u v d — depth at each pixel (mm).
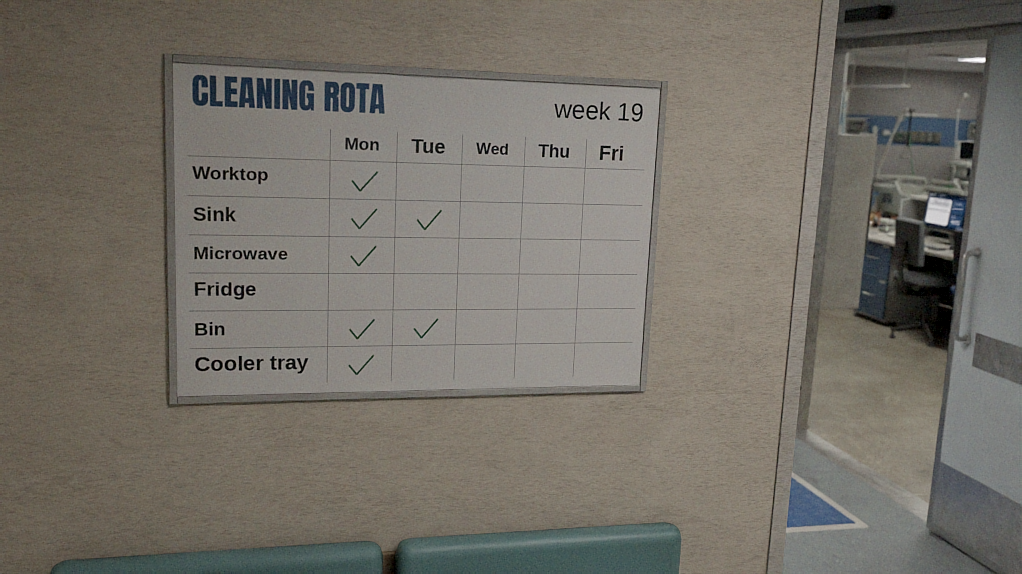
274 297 1844
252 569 1855
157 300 1797
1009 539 3966
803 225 2078
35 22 1669
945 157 14945
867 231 5894
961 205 8362
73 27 1684
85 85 1705
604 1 1897
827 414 6112
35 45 1675
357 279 1875
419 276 1903
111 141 1731
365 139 1832
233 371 1850
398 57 1823
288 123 1794
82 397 1797
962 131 14934
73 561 1804
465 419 1982
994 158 4046
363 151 1835
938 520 4373
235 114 1769
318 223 1839
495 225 1921
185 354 1824
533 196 1929
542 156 1919
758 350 2114
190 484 1872
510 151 1902
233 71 1755
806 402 5765
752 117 2013
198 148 1764
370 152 1838
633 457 2088
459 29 1840
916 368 7355
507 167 1906
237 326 1837
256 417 1880
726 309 2078
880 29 4600
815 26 2011
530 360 1989
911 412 6239
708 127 1994
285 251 1833
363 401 1924
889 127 14626
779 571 2219
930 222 8712
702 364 2087
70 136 1714
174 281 1791
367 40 1804
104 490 1836
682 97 1970
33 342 1760
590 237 1973
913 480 5061
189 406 1846
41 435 1791
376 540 1983
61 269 1749
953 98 14795
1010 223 3961
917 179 14603
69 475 1816
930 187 13097
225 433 1871
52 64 1687
